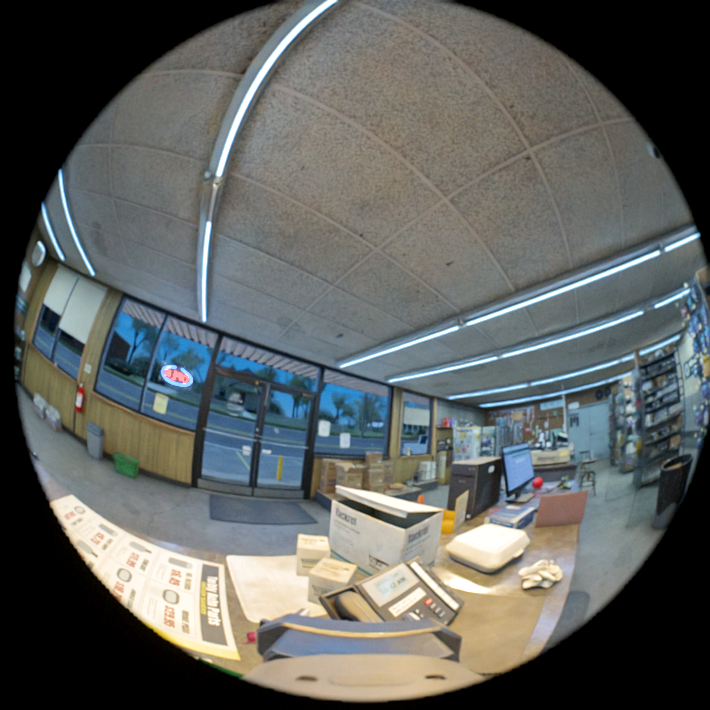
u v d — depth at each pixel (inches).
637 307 42.98
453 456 207.39
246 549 50.67
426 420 232.08
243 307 94.82
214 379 117.16
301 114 23.74
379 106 22.46
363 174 37.26
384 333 107.90
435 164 32.76
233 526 64.79
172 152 22.71
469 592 9.83
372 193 41.71
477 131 23.31
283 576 12.47
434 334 96.28
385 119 25.02
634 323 54.71
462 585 11.43
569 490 29.00
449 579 13.09
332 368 171.56
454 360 133.03
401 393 212.19
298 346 136.41
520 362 125.56
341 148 31.56
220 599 5.65
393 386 210.13
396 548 14.62
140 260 56.86
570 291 55.99
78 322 49.09
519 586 7.92
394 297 79.37
